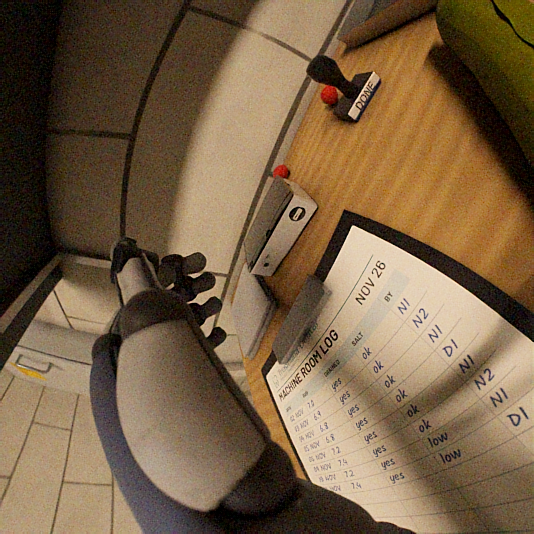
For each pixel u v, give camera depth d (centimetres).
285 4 8.6
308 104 21.3
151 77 12.5
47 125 8.8
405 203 9.1
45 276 16.0
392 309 9.0
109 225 23.1
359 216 12.3
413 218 8.6
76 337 30.2
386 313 9.4
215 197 27.2
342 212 14.3
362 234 11.8
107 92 11.0
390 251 9.7
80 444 27.7
